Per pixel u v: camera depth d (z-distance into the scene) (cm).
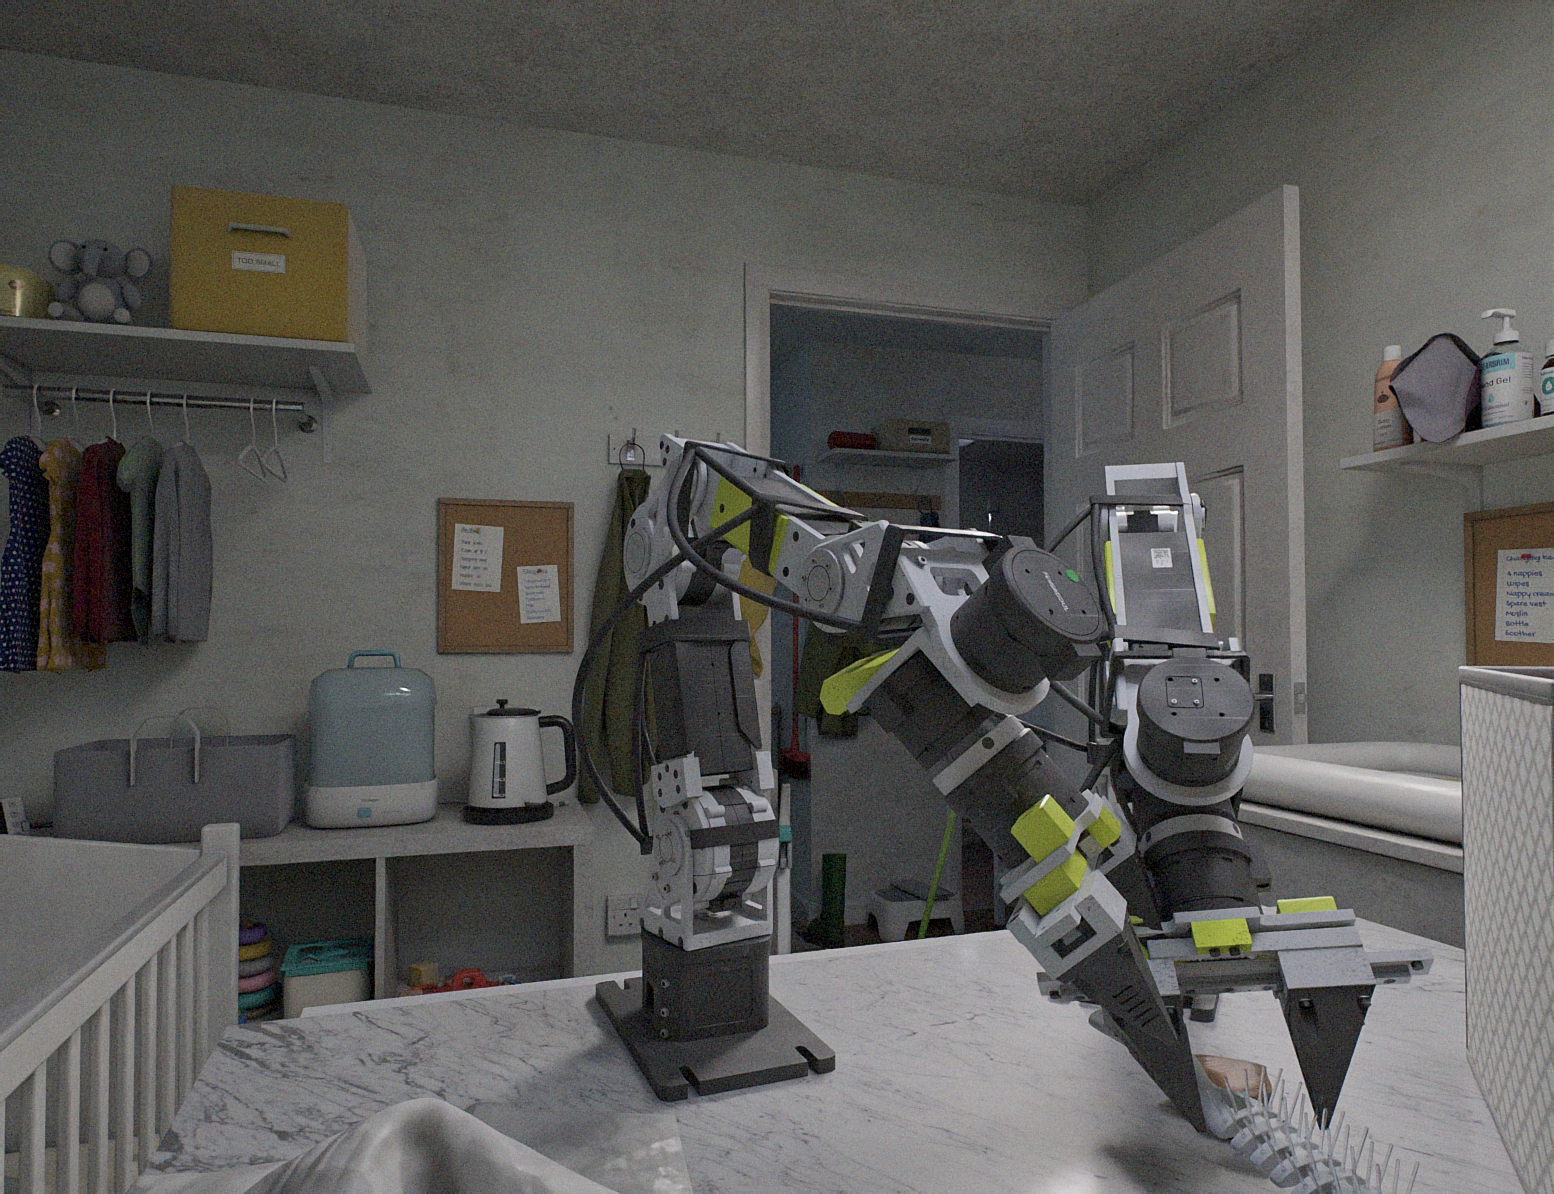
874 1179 54.2
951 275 258.1
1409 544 176.4
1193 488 211.4
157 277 204.5
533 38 194.4
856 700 55.0
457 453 221.1
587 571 228.9
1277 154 205.9
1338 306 191.1
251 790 179.0
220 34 192.8
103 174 202.1
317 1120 61.1
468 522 220.1
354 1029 75.4
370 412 216.0
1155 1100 63.4
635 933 227.0
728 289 240.4
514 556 222.9
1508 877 55.4
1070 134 231.9
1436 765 159.3
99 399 186.6
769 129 229.3
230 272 180.5
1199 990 54.5
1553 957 46.4
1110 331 239.2
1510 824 54.8
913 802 398.4
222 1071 68.1
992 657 48.5
